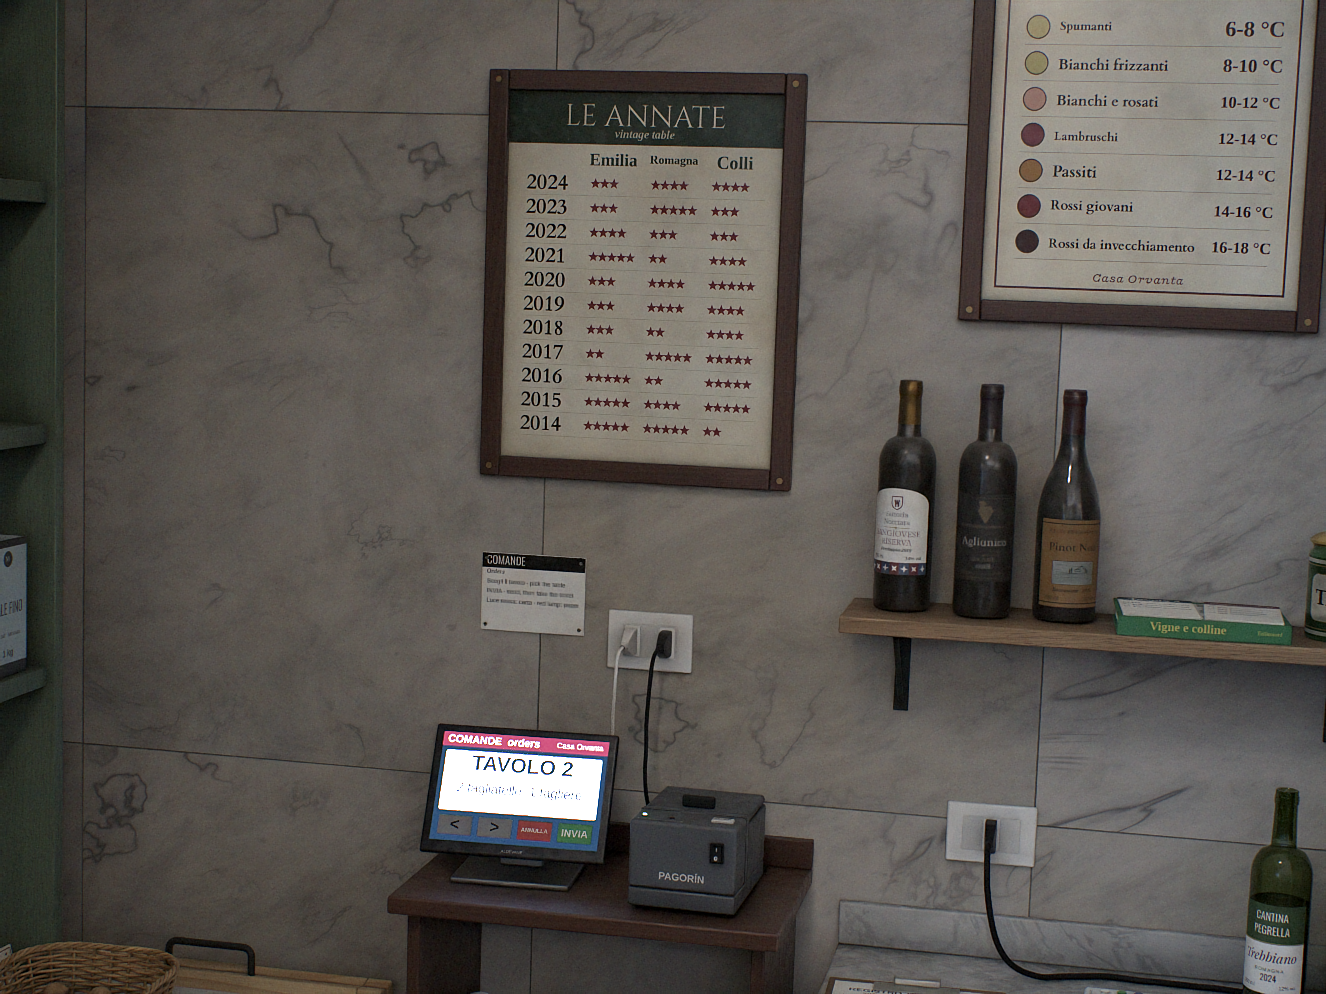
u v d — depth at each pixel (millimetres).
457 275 2911
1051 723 2804
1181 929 2796
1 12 2504
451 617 2963
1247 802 2762
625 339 2860
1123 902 2809
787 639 2867
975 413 2784
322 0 2912
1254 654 2574
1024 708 2810
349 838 3029
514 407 2902
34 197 2486
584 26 2839
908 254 2781
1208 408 2722
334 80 2920
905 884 2868
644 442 2869
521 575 2931
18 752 2599
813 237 2804
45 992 2499
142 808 3092
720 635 2886
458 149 2893
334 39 2914
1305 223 2654
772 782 2892
